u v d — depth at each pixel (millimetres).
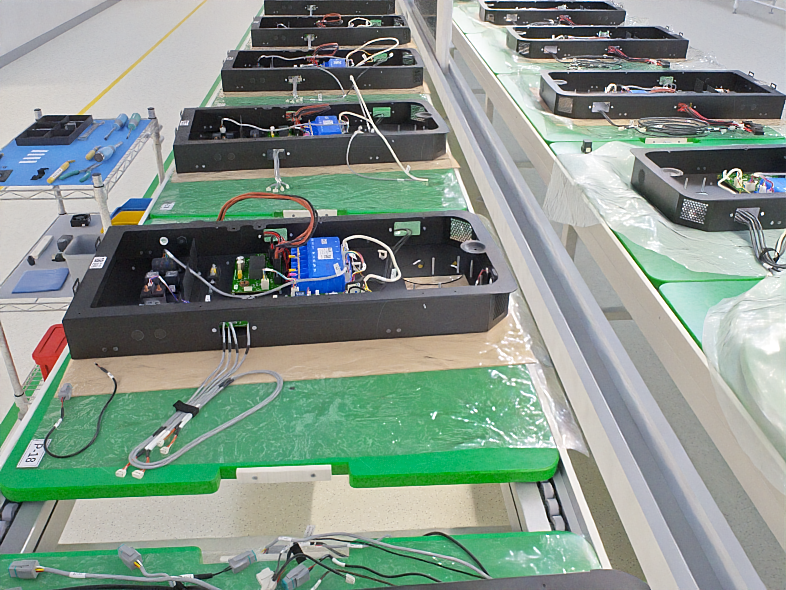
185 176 2420
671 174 2210
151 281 1715
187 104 6100
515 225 404
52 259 2470
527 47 3992
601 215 2072
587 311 327
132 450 1263
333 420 1347
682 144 2754
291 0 5159
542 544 1100
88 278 1596
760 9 10723
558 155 2504
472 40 4470
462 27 4852
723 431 1452
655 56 4027
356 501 2246
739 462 1394
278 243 1919
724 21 9805
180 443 1290
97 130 2523
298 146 2460
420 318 1558
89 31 8885
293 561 1070
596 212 2097
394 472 1231
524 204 441
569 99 2998
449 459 1259
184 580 994
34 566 1033
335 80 3376
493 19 4891
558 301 352
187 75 6978
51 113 5846
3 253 3692
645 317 1827
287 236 1912
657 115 3016
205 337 1512
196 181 2387
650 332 1799
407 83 3415
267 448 1280
